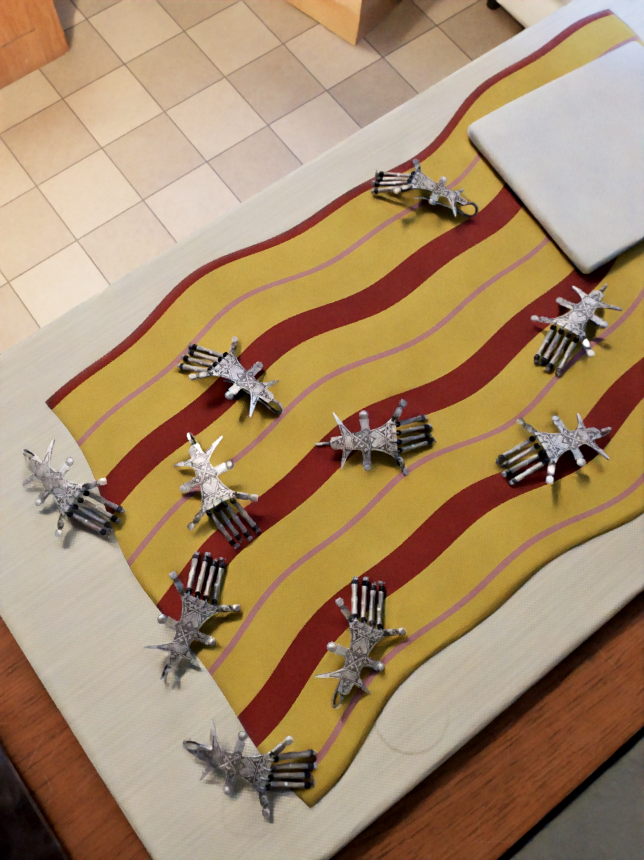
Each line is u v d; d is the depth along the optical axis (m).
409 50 1.609
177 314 0.448
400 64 1.597
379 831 0.387
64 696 0.383
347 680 0.378
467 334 0.448
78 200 1.480
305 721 0.381
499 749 0.400
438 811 0.391
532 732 0.403
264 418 0.430
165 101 1.556
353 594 0.394
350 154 0.485
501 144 0.474
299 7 1.629
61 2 1.632
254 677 0.387
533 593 0.404
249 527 0.411
